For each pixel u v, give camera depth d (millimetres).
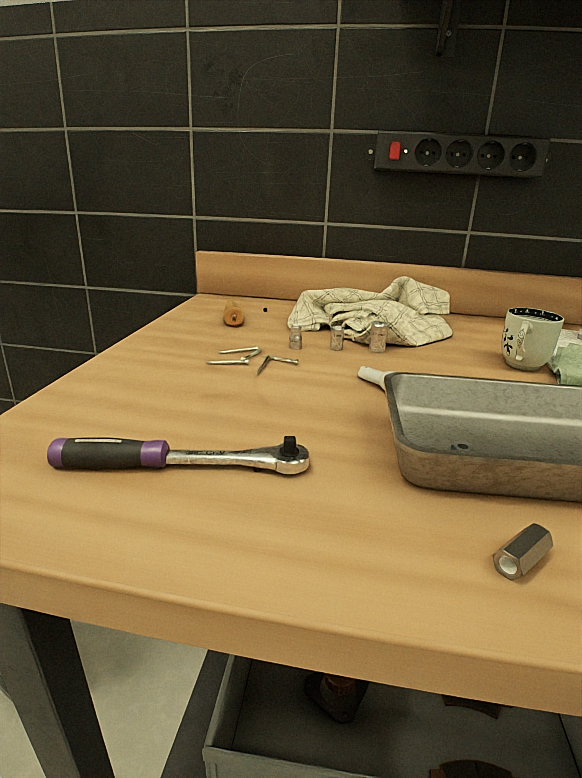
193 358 566
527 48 655
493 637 226
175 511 306
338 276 824
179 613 245
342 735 773
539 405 431
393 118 726
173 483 334
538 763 734
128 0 722
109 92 786
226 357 573
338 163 769
